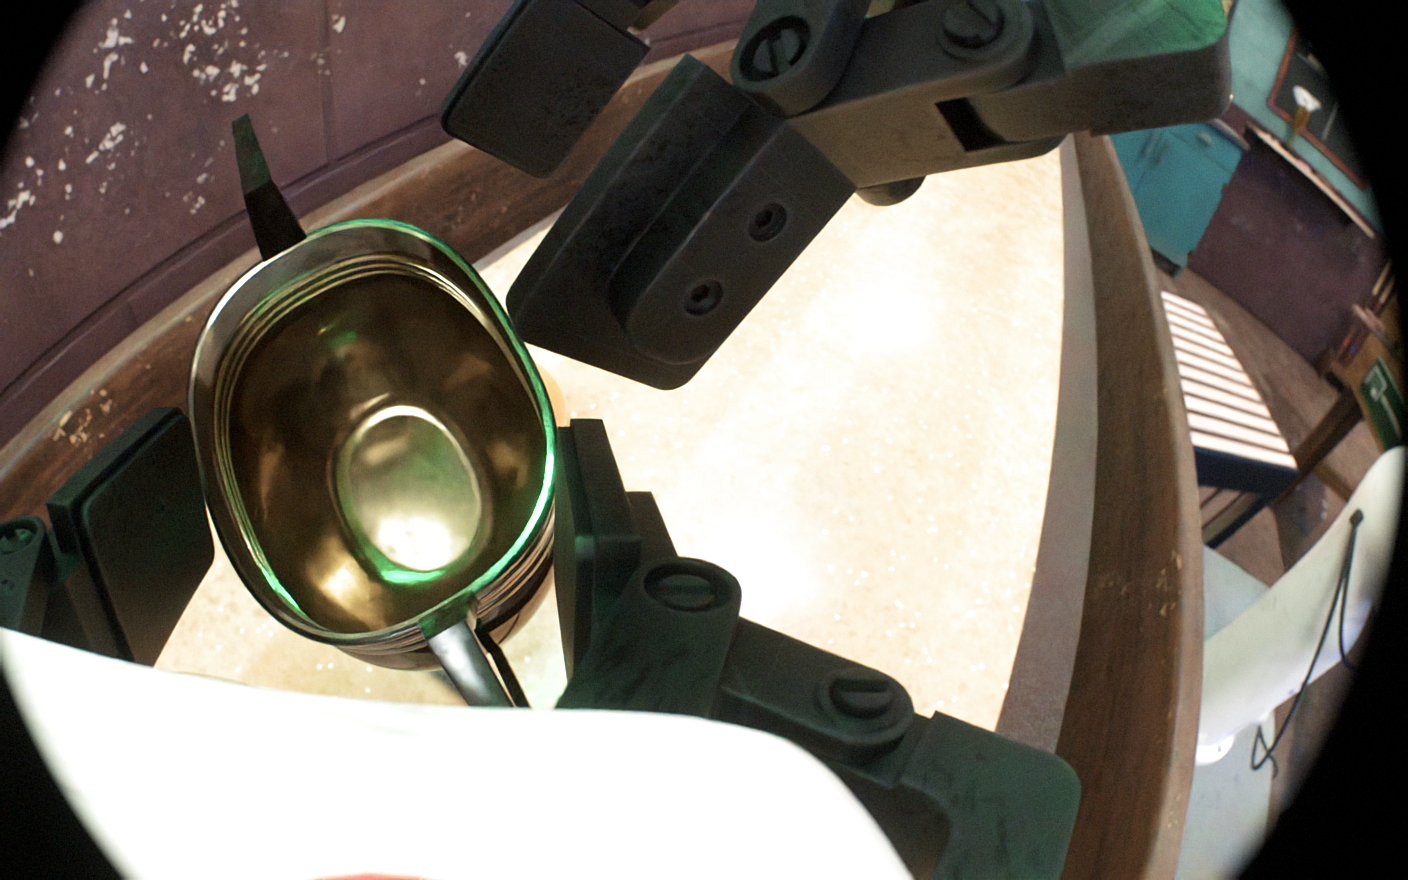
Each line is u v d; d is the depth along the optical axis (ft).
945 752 0.180
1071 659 1.189
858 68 0.197
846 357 1.399
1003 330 1.598
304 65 1.174
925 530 1.103
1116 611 1.113
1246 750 1.188
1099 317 2.186
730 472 1.132
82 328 0.919
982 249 1.908
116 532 0.207
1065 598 1.304
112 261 0.938
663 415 1.200
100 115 0.751
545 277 0.248
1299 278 7.772
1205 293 8.753
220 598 0.790
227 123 1.067
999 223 2.092
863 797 0.179
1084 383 1.908
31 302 0.762
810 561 1.028
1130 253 2.020
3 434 0.766
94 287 0.916
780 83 0.195
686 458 1.139
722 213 0.233
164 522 0.257
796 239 0.258
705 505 1.076
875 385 1.351
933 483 1.183
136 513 0.228
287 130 1.236
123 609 0.205
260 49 1.037
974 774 0.170
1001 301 1.702
